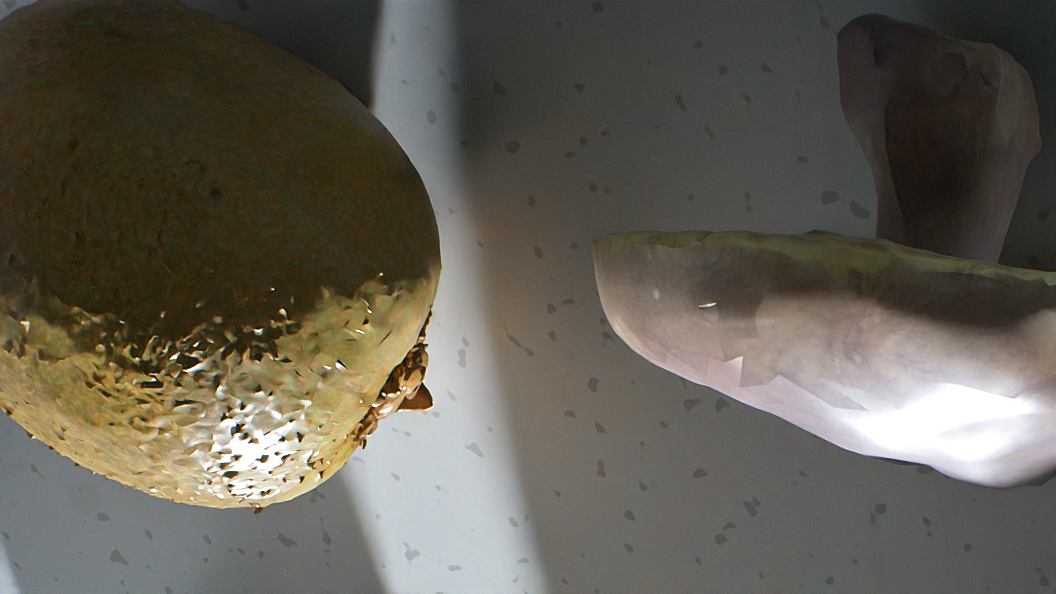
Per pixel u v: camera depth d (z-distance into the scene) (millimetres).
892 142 231
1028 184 250
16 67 253
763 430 283
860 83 232
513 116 271
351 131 259
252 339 253
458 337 294
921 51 228
